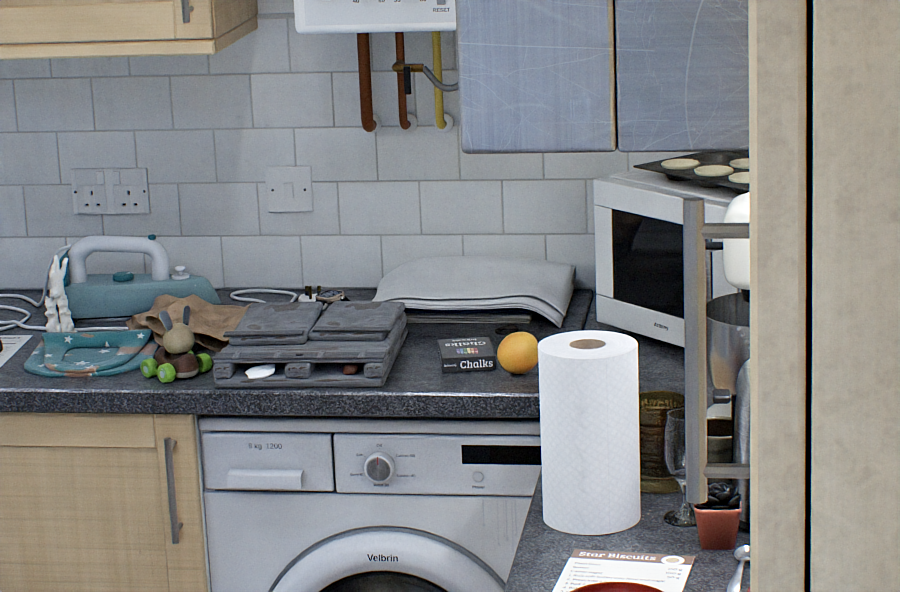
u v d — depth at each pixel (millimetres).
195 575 3358
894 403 672
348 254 3797
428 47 3672
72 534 3384
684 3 1149
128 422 3310
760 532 693
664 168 3358
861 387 672
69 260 3690
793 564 693
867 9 641
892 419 673
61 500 3372
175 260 3859
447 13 3364
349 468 3286
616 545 2554
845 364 671
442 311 3561
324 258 3807
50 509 3379
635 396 2579
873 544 685
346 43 3697
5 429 3351
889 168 653
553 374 2558
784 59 651
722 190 3276
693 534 2576
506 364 3235
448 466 3256
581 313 3581
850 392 673
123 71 3783
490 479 3249
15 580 3425
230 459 3318
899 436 674
